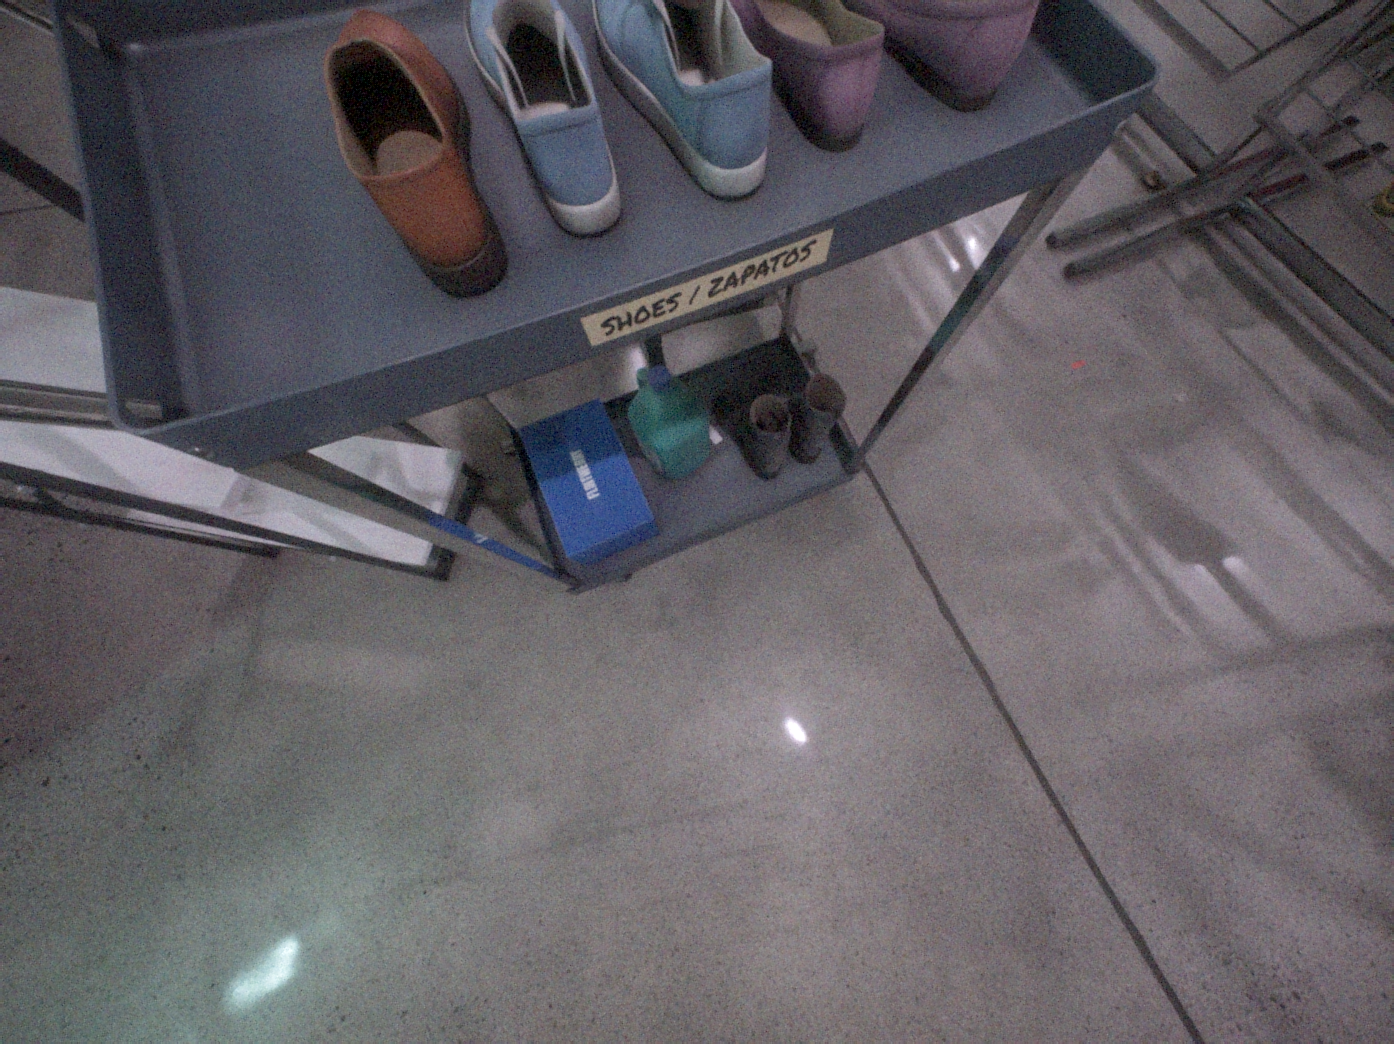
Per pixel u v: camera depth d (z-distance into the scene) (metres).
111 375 0.269
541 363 0.314
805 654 1.015
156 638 1.052
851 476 0.958
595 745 0.965
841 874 0.891
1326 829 0.916
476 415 1.219
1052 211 0.413
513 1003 0.845
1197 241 1.350
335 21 0.415
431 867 0.907
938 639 1.022
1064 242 1.341
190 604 1.073
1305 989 0.848
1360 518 1.097
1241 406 1.189
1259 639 1.018
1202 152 1.343
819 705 0.982
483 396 0.823
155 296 0.317
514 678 1.009
